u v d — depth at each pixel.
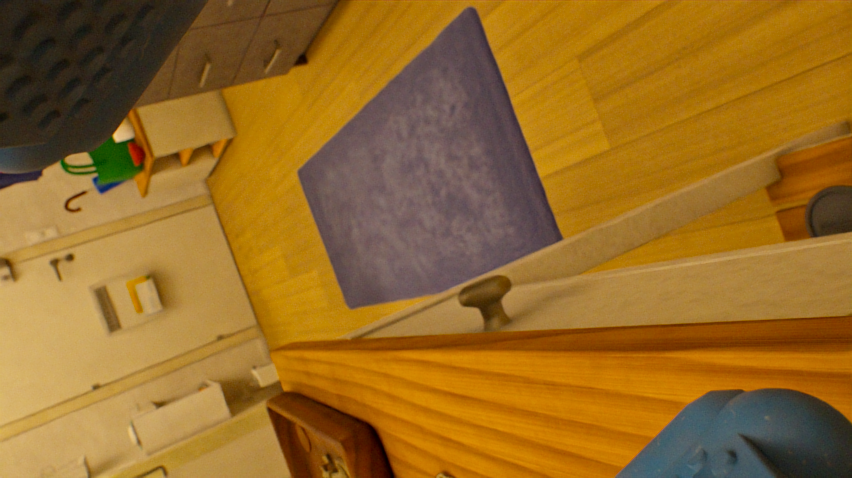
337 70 2.230
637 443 0.185
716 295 0.266
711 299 0.263
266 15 1.817
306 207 2.966
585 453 0.209
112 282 4.307
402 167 2.045
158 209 4.483
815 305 0.209
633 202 1.285
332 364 0.419
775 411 0.072
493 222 1.714
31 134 0.069
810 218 0.737
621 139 1.259
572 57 1.298
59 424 4.061
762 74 0.984
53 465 4.015
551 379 0.211
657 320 0.262
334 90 2.303
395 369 0.327
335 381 0.425
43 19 0.057
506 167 1.589
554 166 1.448
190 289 4.504
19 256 4.097
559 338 0.222
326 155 2.549
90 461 4.100
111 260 4.325
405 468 0.363
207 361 4.478
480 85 1.572
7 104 0.061
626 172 1.276
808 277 0.243
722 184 0.780
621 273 0.400
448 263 1.993
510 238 1.672
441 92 1.724
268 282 4.034
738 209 1.093
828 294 0.215
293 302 3.687
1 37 0.054
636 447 0.186
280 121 2.889
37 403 4.030
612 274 0.407
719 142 1.082
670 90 1.130
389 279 2.415
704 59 1.057
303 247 3.198
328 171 2.583
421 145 1.902
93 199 4.335
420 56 1.753
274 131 3.003
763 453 0.070
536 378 0.219
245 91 3.180
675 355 0.163
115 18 0.067
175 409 3.800
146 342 4.338
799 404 0.073
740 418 0.074
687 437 0.078
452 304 0.554
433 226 1.999
